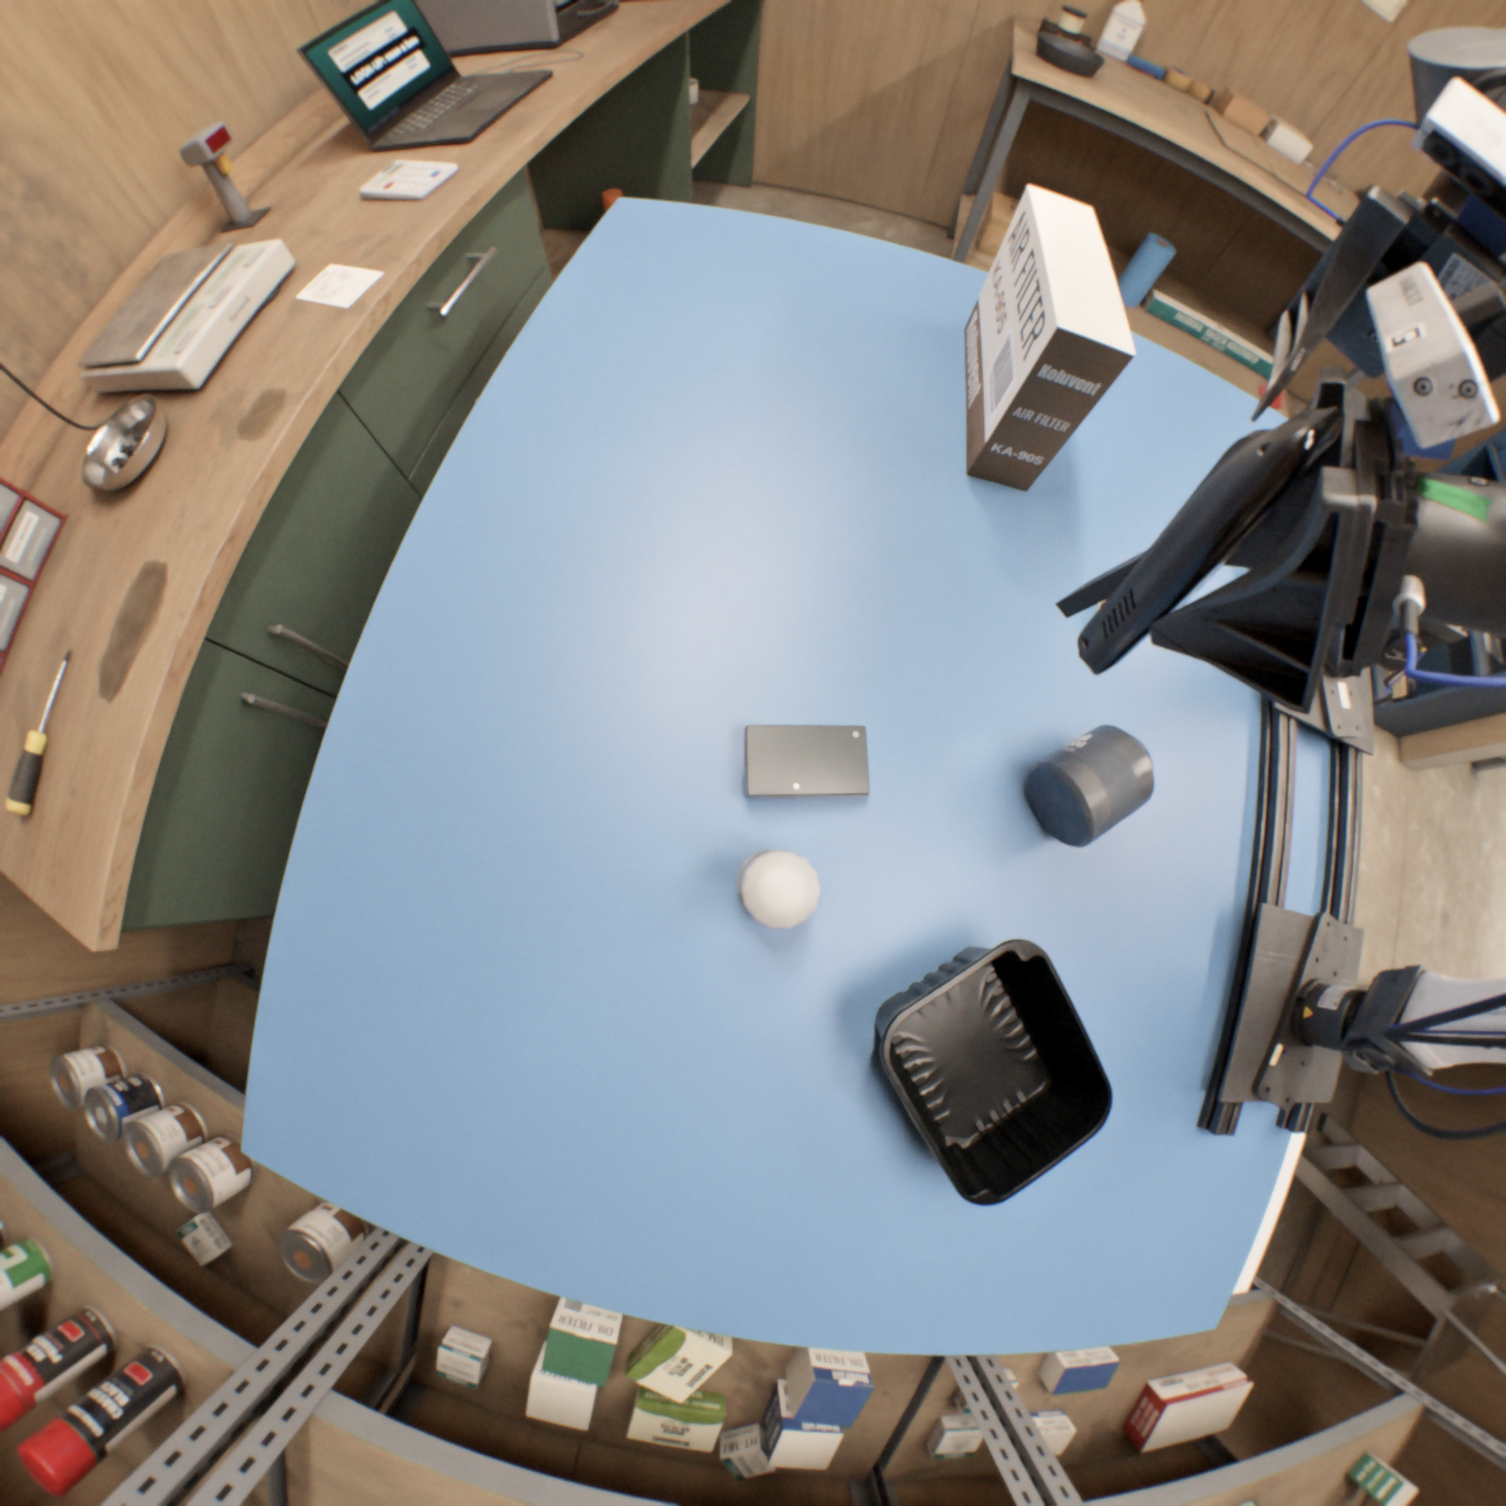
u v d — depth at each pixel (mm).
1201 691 500
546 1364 572
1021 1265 395
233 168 542
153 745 453
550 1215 393
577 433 518
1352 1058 313
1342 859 450
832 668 485
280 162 619
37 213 297
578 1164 403
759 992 436
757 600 493
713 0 803
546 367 534
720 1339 666
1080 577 514
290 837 732
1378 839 1434
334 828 442
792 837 459
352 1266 523
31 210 286
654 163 1249
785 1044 429
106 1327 273
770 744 441
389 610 479
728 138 1603
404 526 811
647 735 468
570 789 458
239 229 588
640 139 1171
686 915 445
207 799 557
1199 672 503
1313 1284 1047
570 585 489
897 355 555
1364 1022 306
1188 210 1313
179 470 493
